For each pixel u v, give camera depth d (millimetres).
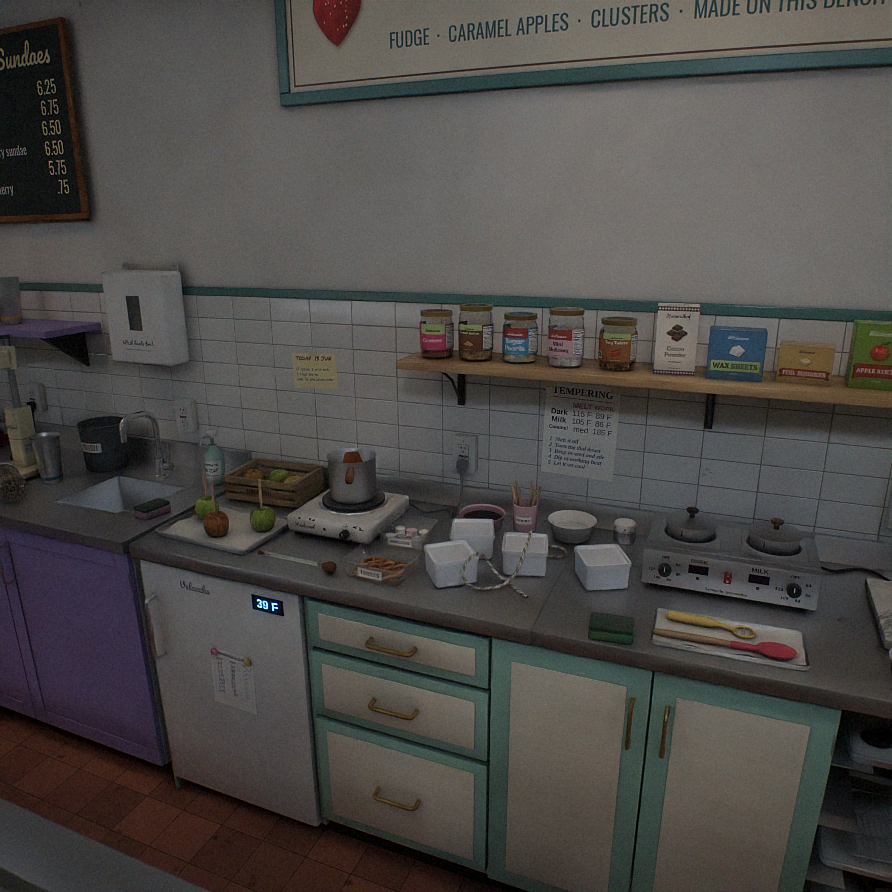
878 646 1490
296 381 2389
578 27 1762
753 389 1637
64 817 2173
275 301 2336
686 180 1779
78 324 2590
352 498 2054
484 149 1949
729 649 1483
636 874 1666
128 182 2441
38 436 2476
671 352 1758
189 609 2004
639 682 1521
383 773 1885
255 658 1957
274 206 2248
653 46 1711
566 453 2094
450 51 1897
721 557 1673
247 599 1904
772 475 1890
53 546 2159
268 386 2443
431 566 1771
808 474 1854
